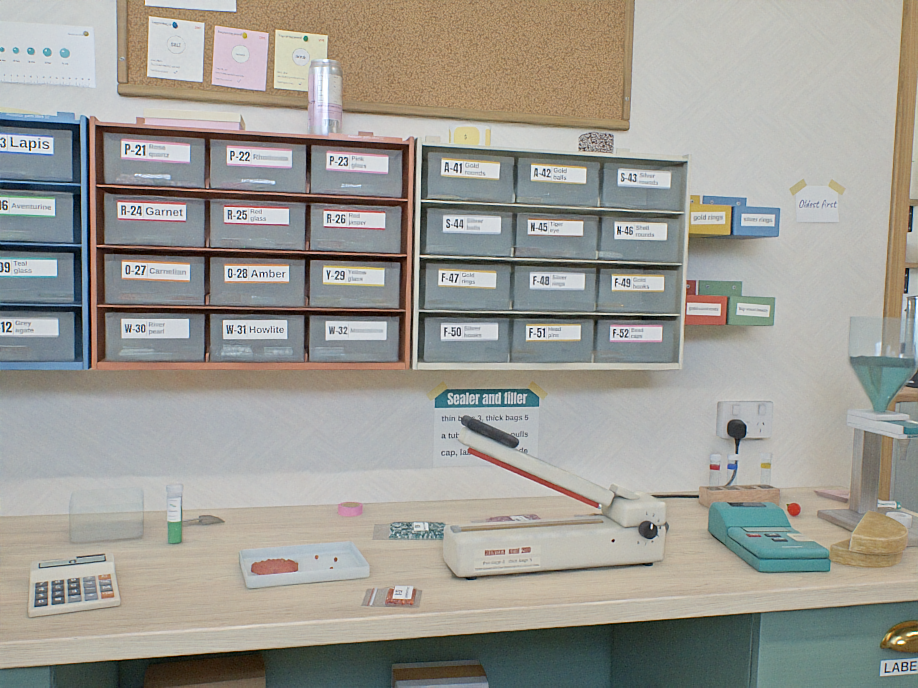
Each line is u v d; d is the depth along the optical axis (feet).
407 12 5.080
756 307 5.361
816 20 5.745
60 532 4.544
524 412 5.494
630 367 5.039
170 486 4.370
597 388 5.603
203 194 4.582
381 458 5.308
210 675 4.859
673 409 5.743
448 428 5.386
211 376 5.030
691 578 4.072
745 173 5.719
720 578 4.082
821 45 5.769
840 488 5.989
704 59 5.582
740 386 5.845
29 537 4.446
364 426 5.266
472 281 4.772
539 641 5.602
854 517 5.062
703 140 5.629
